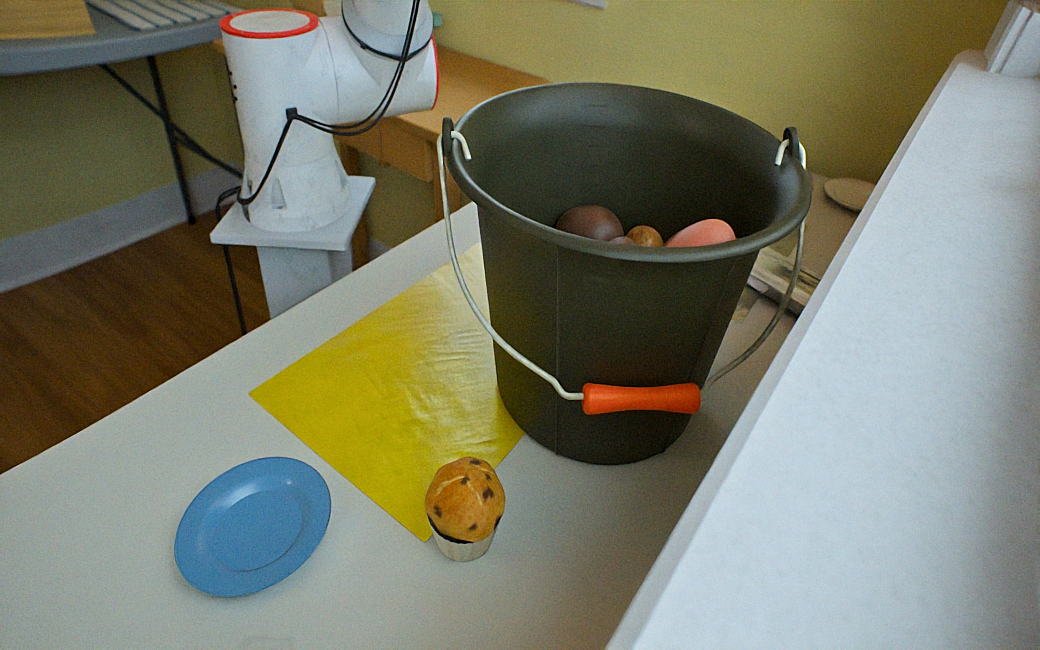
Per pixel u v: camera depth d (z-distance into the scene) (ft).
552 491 1.909
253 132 2.595
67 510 1.801
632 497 1.907
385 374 2.267
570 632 1.586
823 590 0.711
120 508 1.807
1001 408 0.952
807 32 3.612
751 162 1.981
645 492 1.923
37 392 5.691
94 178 7.131
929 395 0.966
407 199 6.431
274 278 2.951
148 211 7.667
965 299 1.169
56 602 1.609
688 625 0.673
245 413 2.101
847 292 1.170
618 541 1.789
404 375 2.267
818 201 3.478
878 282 1.201
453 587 1.663
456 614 1.608
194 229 7.902
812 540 0.760
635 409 1.737
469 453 2.004
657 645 0.655
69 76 6.681
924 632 0.682
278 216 2.705
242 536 1.733
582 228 2.228
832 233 3.209
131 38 5.194
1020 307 1.156
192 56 7.563
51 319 6.460
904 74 3.403
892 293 1.174
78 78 6.741
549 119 2.204
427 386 2.229
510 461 1.990
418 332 2.457
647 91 2.232
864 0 3.391
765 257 2.895
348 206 2.912
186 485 1.874
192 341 6.290
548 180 2.288
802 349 1.037
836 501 0.806
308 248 2.719
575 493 1.908
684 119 2.178
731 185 2.062
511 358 1.920
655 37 4.177
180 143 7.320
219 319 6.572
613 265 1.511
